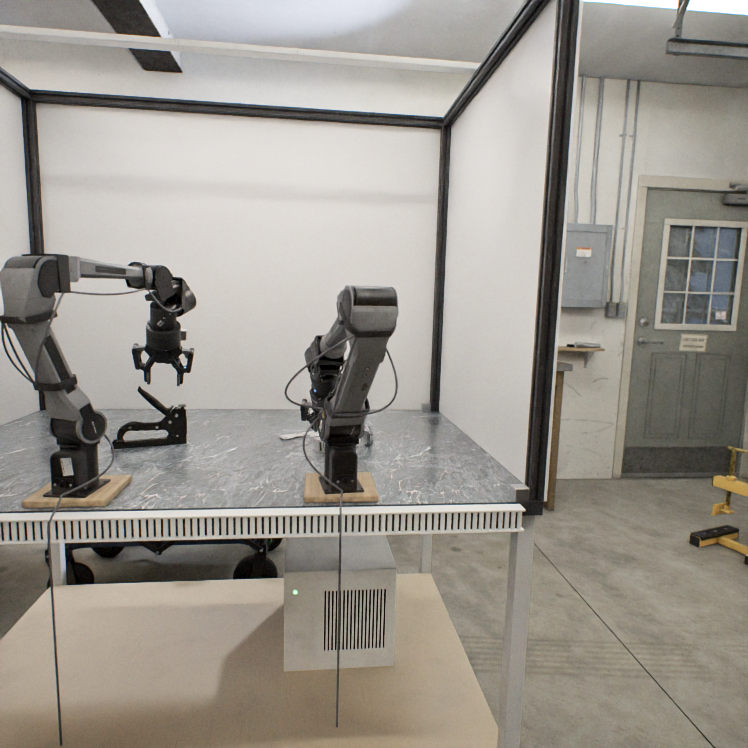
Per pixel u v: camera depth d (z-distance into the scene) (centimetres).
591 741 149.1
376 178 178.5
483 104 142.8
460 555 258.6
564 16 91.3
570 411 373.1
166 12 278.4
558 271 97.3
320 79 327.7
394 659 147.2
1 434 142.7
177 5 271.5
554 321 98.5
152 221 172.4
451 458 131.0
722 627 204.8
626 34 288.7
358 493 101.4
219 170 172.6
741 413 386.1
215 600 173.8
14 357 158.7
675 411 380.9
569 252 344.1
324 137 174.9
